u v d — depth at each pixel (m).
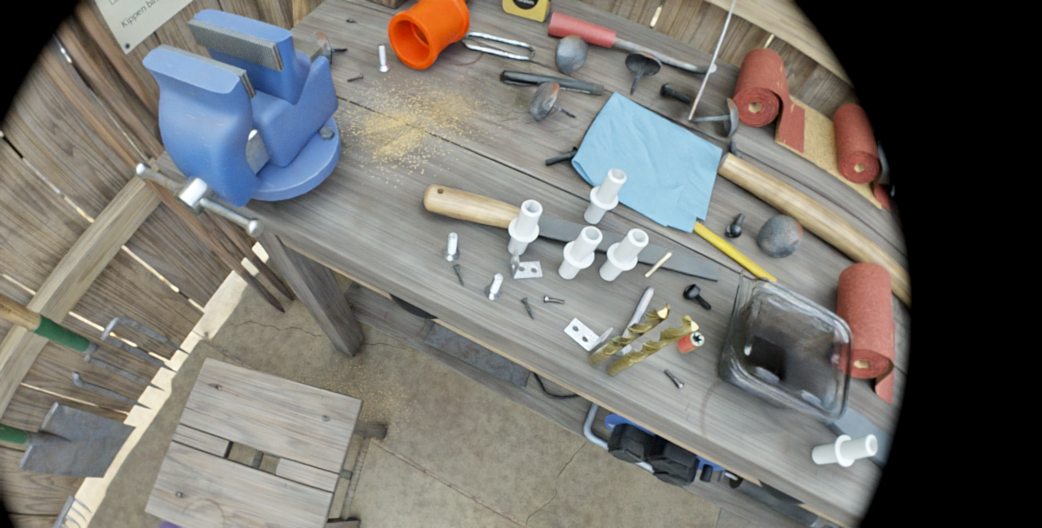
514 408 1.253
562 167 0.492
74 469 0.919
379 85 0.540
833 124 0.546
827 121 0.547
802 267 0.449
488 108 0.526
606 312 0.423
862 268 0.392
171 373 1.271
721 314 0.424
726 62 0.587
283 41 0.307
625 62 0.549
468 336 0.599
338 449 0.710
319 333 1.331
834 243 0.448
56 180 0.701
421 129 0.512
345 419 0.729
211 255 1.228
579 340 0.409
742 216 0.462
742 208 0.478
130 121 0.701
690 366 0.402
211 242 0.983
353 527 1.049
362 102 0.527
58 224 0.745
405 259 0.442
